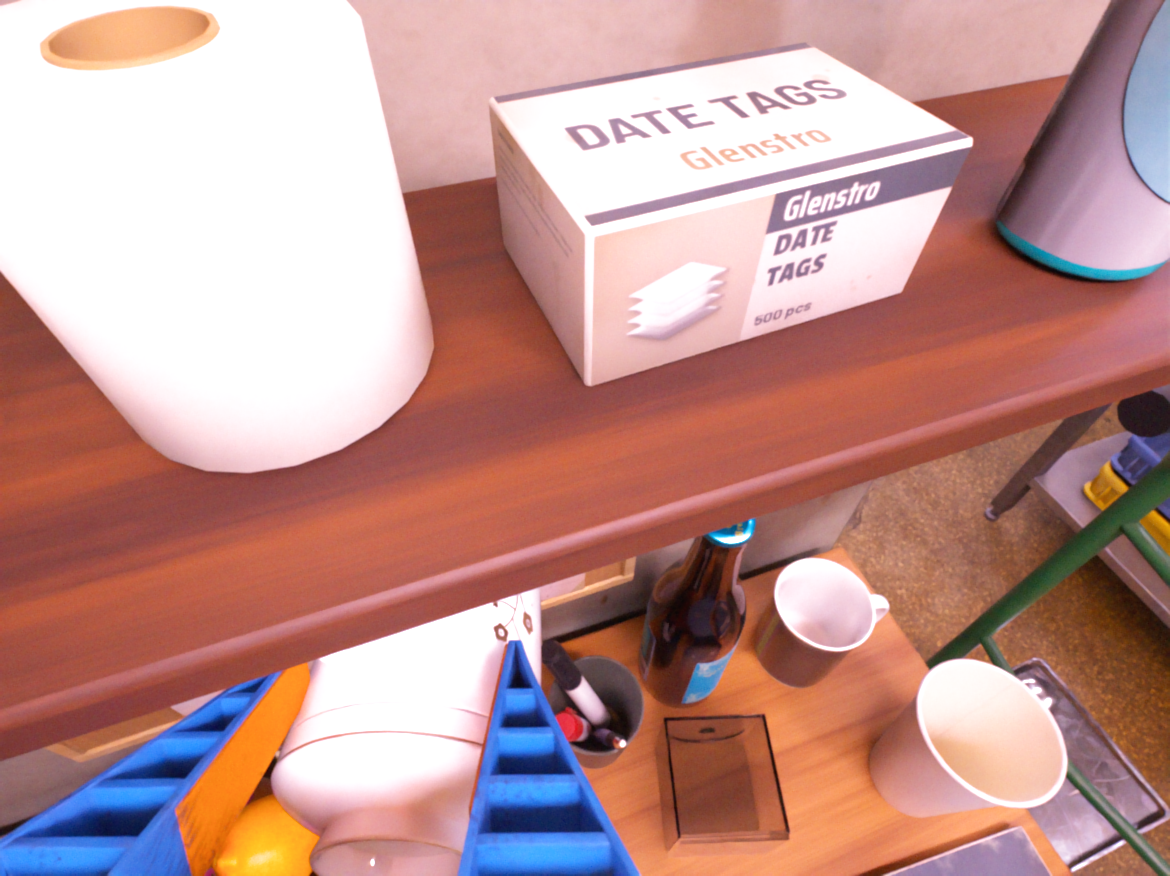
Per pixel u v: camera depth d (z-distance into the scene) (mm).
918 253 189
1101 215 189
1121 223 187
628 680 489
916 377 178
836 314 196
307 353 137
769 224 157
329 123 116
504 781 139
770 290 175
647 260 150
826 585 543
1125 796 896
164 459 161
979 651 1381
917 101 294
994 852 469
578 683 471
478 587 144
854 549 1544
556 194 150
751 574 686
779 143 163
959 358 183
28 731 125
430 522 148
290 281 124
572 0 219
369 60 133
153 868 128
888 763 476
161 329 120
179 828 136
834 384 177
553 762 155
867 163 156
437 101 228
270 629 132
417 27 209
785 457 160
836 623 557
